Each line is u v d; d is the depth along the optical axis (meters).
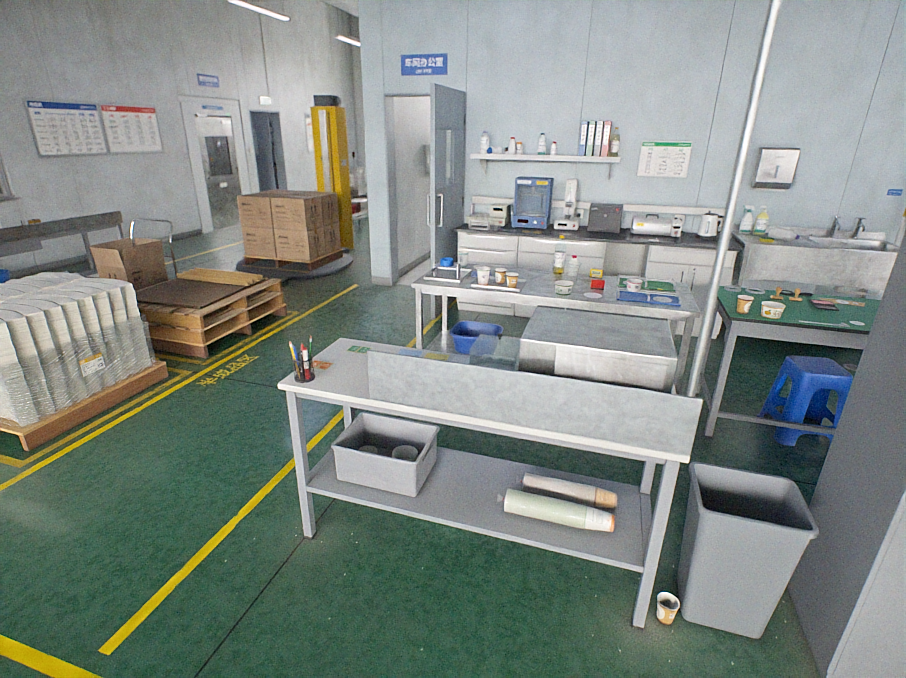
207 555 2.167
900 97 3.988
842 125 4.161
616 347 1.601
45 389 2.937
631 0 4.300
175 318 3.994
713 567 1.762
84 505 2.446
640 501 2.084
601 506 2.026
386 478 2.096
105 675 1.687
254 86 9.621
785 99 4.216
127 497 2.502
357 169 8.857
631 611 1.936
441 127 4.408
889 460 1.472
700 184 4.631
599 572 2.106
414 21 4.886
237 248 7.793
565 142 4.854
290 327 4.689
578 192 4.978
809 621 1.819
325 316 4.978
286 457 2.823
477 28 4.739
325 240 6.553
